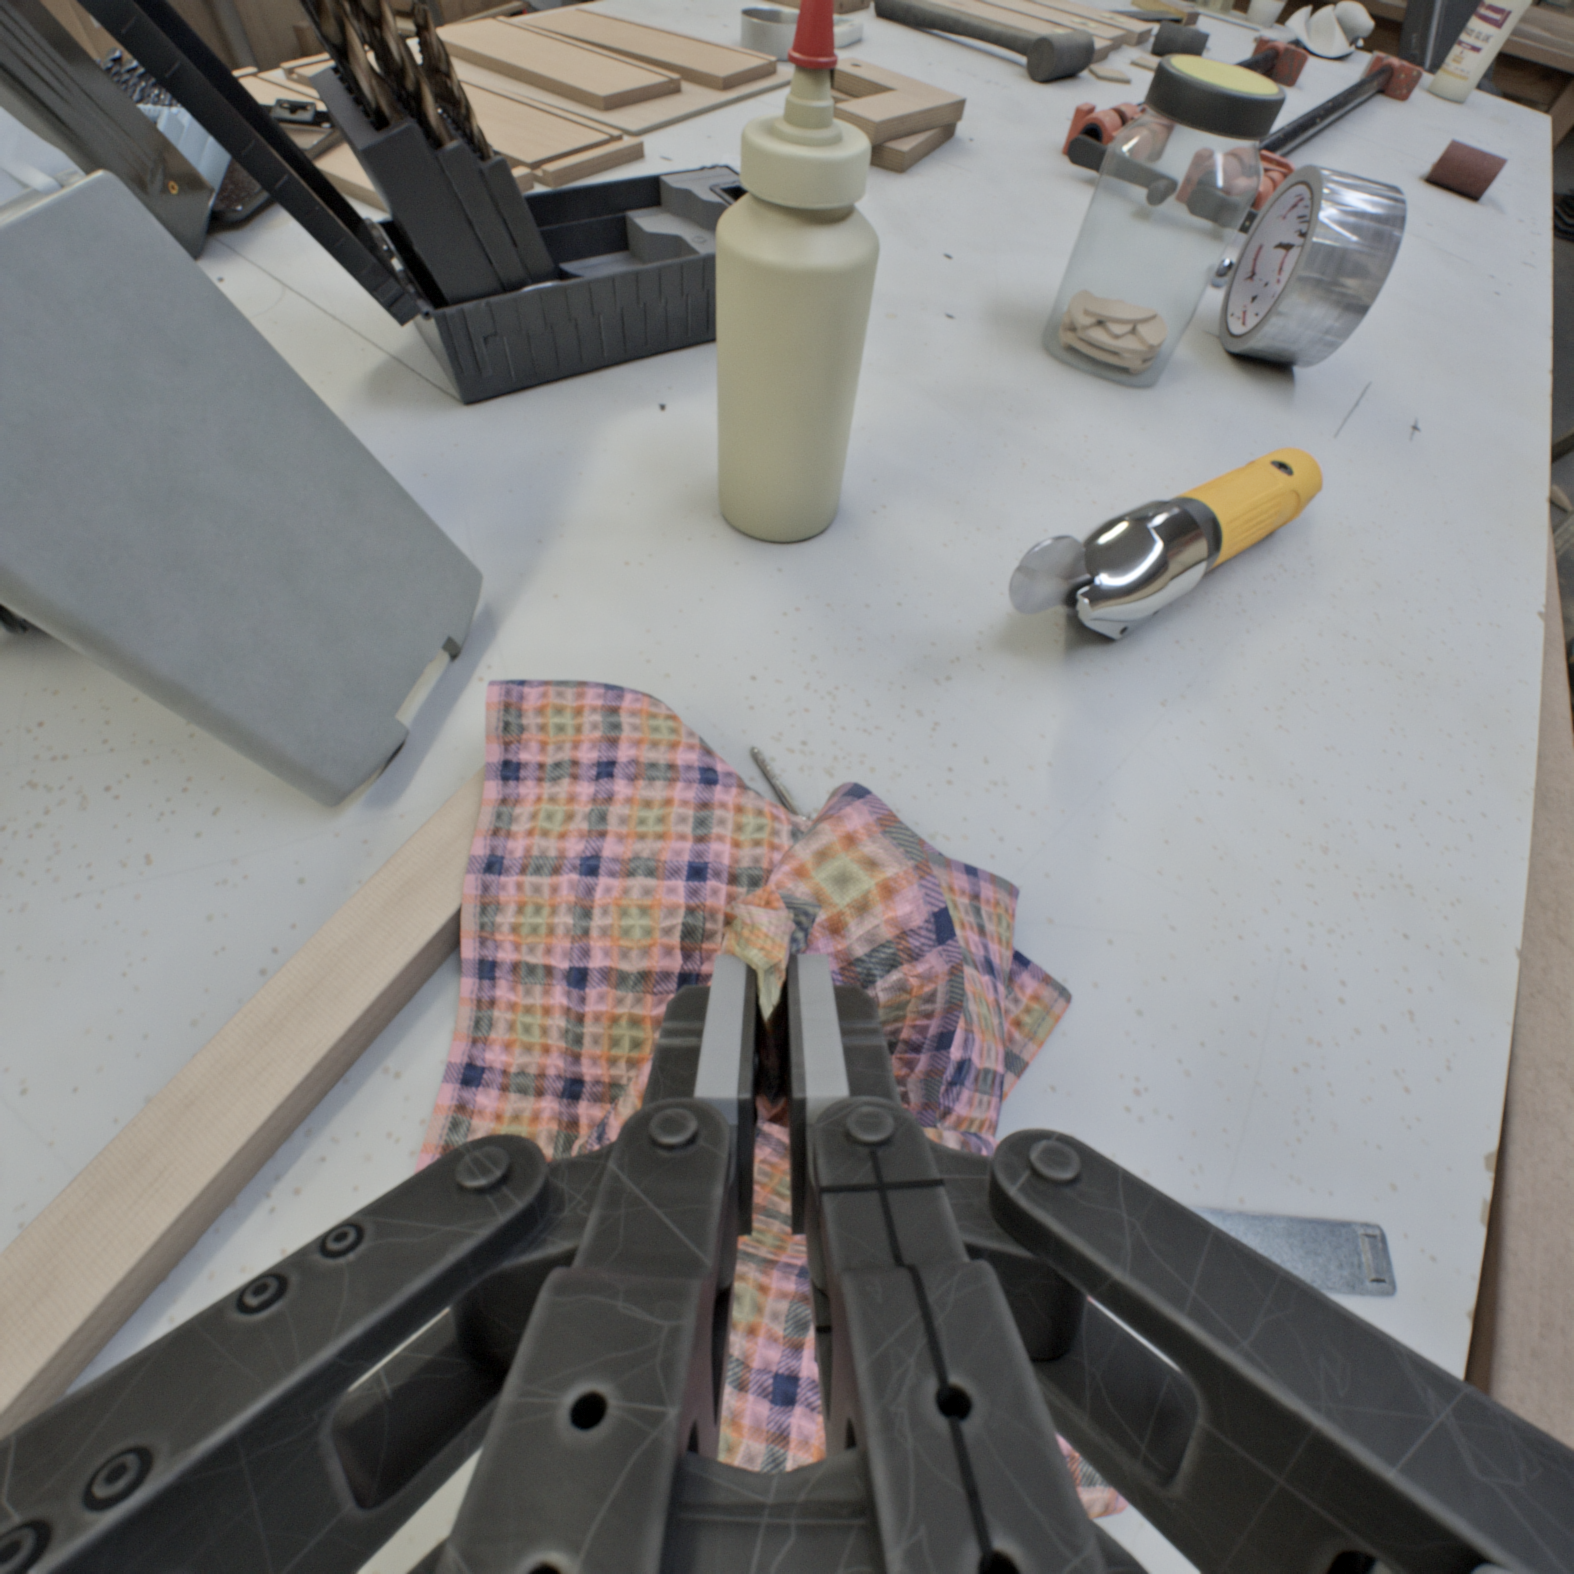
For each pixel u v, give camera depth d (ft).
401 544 0.835
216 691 0.652
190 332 0.629
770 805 0.771
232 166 1.607
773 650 0.995
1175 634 1.089
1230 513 1.023
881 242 1.716
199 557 0.639
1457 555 1.286
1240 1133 0.721
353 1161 0.637
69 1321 0.505
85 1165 0.608
